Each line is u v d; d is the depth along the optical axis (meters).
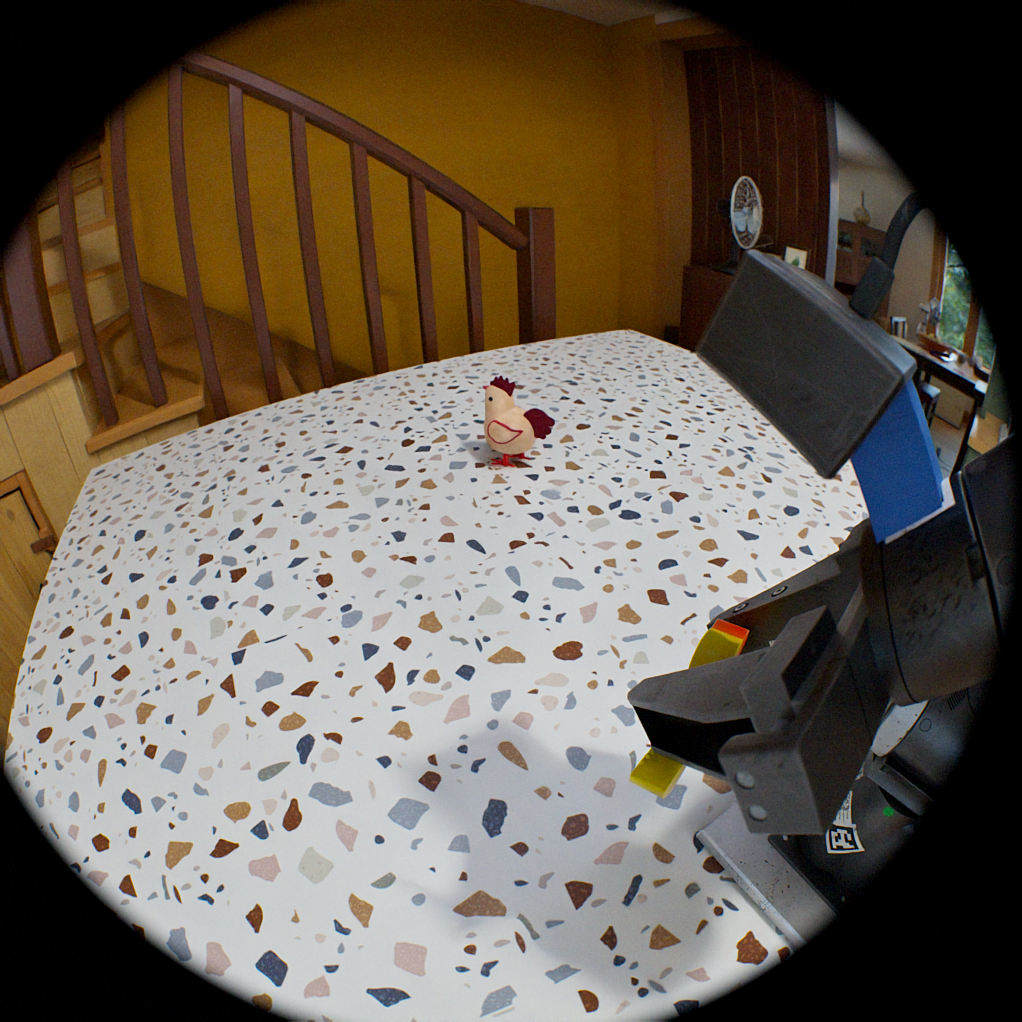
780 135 1.269
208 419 1.089
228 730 0.307
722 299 0.094
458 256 1.909
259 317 0.854
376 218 1.655
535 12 1.315
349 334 1.863
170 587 0.442
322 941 0.182
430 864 0.231
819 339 0.077
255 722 0.316
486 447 0.649
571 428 0.686
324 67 1.176
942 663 0.067
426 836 0.248
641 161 1.855
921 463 0.077
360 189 0.812
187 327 1.484
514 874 0.224
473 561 0.462
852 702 0.074
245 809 0.254
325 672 0.358
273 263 1.554
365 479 0.599
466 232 0.977
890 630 0.081
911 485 0.080
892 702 0.139
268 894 0.204
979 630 0.057
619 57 1.556
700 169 1.737
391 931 0.192
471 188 1.759
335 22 1.056
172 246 1.307
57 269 0.989
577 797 0.265
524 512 0.523
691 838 0.227
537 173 1.845
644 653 0.358
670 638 0.367
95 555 0.492
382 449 0.663
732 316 0.093
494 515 0.521
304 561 0.473
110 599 0.424
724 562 0.435
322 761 0.292
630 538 0.476
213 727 0.308
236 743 0.299
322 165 1.429
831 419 0.081
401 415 0.755
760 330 0.088
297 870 0.222
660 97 1.521
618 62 1.582
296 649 0.378
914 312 3.116
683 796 0.253
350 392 0.863
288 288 1.637
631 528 0.489
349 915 0.199
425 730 0.315
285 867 0.222
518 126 1.671
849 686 0.076
